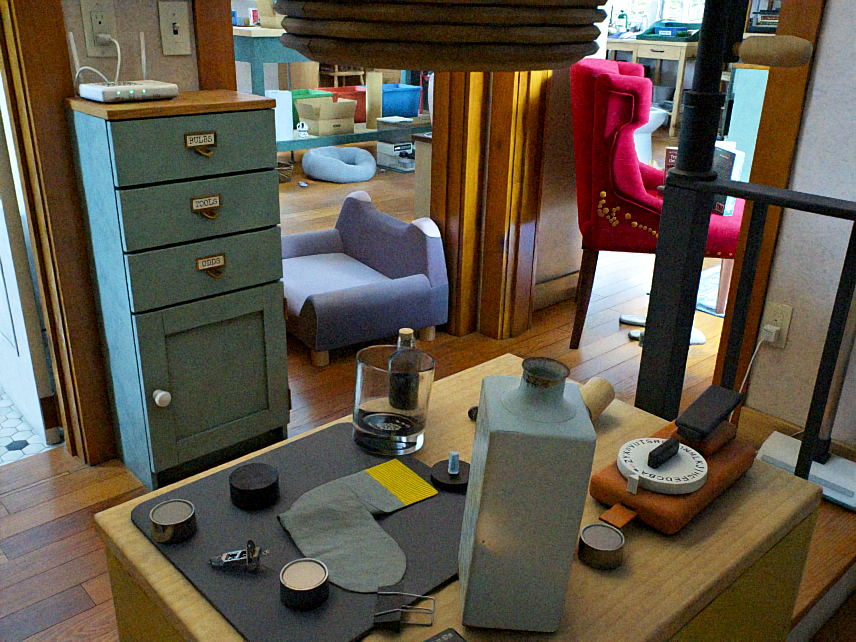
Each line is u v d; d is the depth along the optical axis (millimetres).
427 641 557
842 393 1946
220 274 1771
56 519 1781
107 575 1615
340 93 5925
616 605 623
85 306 1848
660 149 6534
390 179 5214
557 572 568
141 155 1598
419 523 707
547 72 2532
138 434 1854
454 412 908
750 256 831
